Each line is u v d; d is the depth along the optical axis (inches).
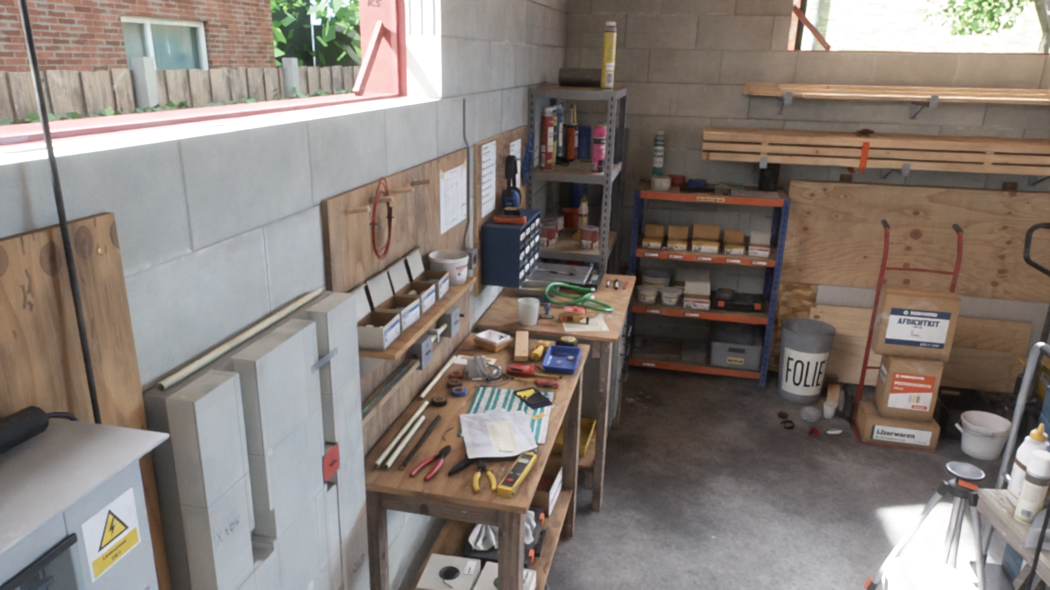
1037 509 73.96
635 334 203.22
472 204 118.04
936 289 177.69
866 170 179.38
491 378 102.66
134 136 49.75
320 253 70.06
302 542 63.57
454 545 107.01
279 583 60.36
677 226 182.14
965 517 133.38
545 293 136.39
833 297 180.90
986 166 158.30
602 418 125.79
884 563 108.72
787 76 176.92
